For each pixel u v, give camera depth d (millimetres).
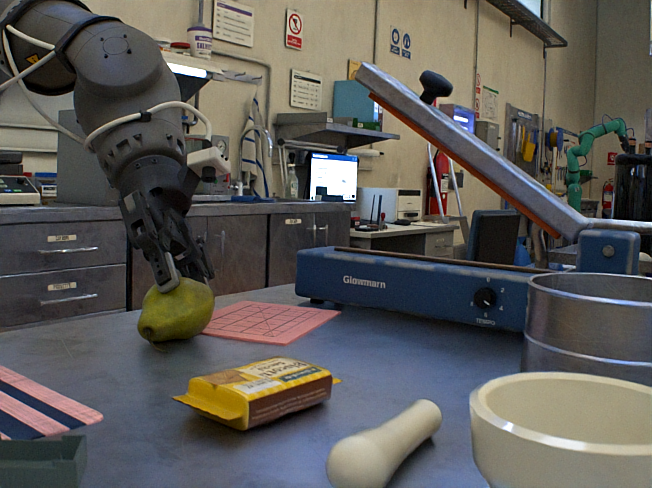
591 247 668
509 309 709
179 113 786
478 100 5949
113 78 714
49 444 336
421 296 770
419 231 3697
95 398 465
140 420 429
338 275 836
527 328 508
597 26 9732
